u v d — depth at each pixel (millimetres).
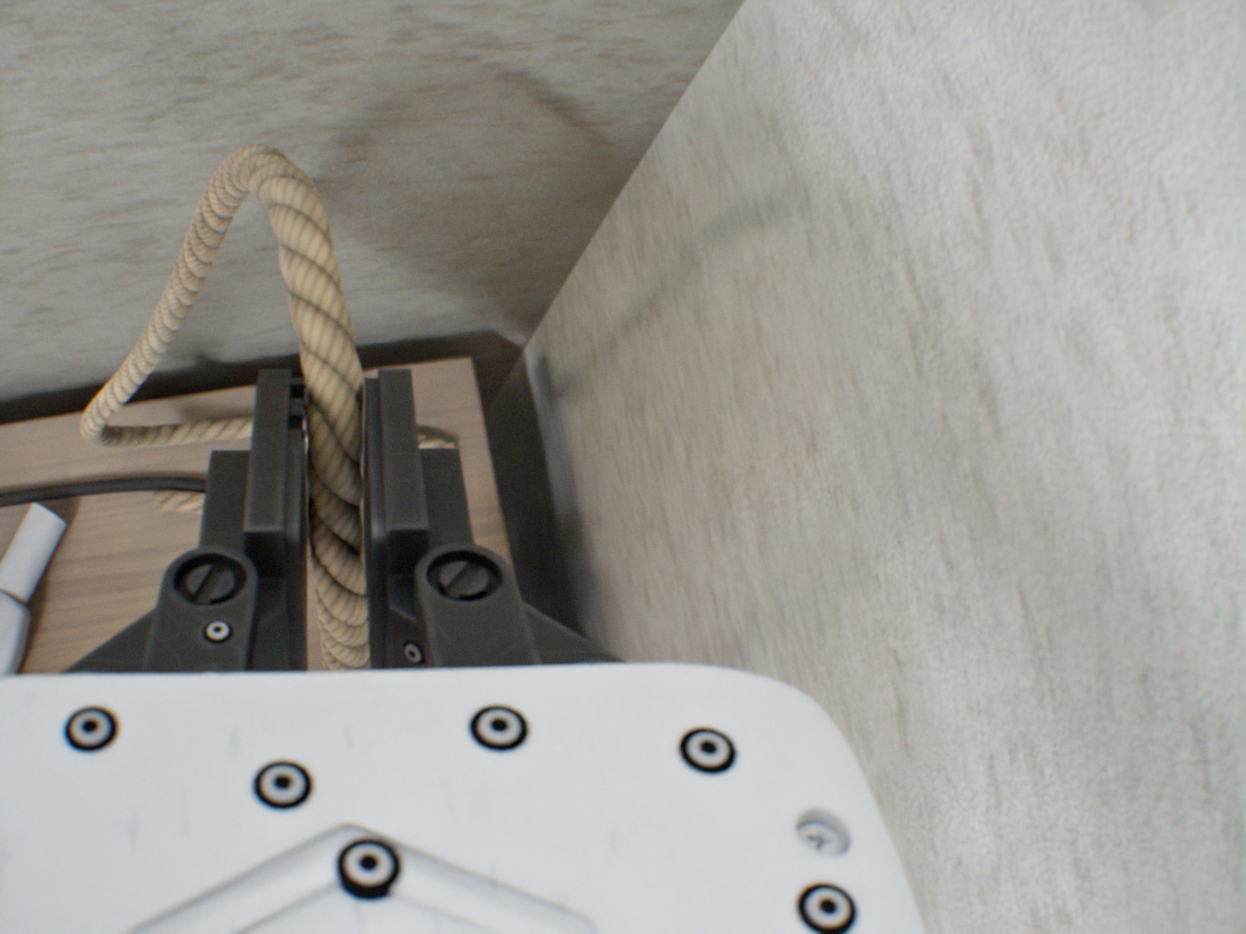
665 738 100
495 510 480
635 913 84
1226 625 169
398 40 278
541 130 348
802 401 303
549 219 419
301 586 140
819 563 308
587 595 528
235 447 452
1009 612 229
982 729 243
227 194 206
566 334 499
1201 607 174
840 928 86
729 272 334
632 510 449
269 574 136
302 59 274
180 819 83
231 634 120
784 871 91
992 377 223
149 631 125
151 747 88
